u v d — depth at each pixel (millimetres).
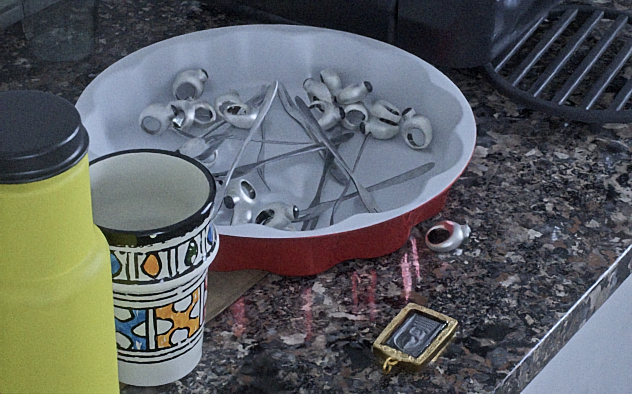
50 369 702
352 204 1032
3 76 1171
